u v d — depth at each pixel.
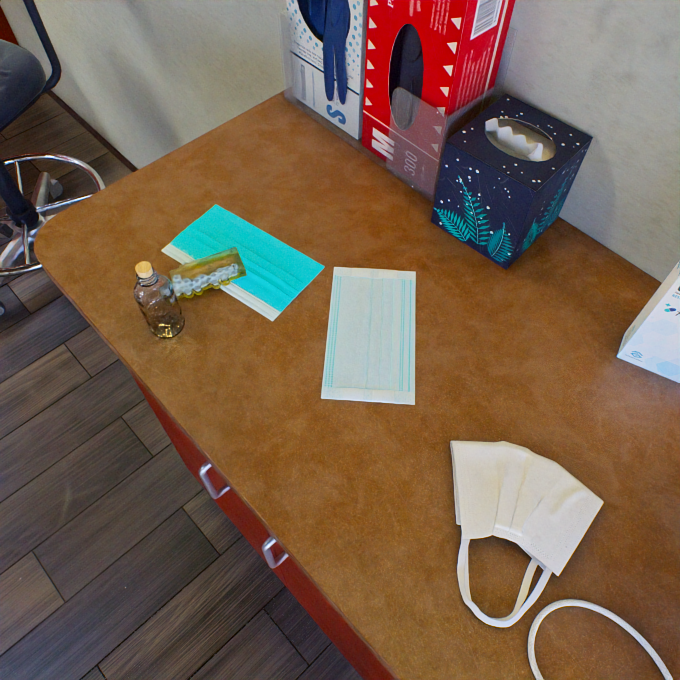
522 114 0.665
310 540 0.533
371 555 0.526
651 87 0.574
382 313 0.666
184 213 0.751
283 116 0.856
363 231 0.736
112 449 1.488
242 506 0.889
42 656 1.239
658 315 0.567
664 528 0.541
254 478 0.564
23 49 1.372
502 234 0.671
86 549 1.356
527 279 0.696
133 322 0.660
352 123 0.810
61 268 0.701
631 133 0.617
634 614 0.502
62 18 1.678
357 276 0.694
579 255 0.717
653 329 0.584
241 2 0.993
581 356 0.640
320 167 0.798
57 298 1.744
